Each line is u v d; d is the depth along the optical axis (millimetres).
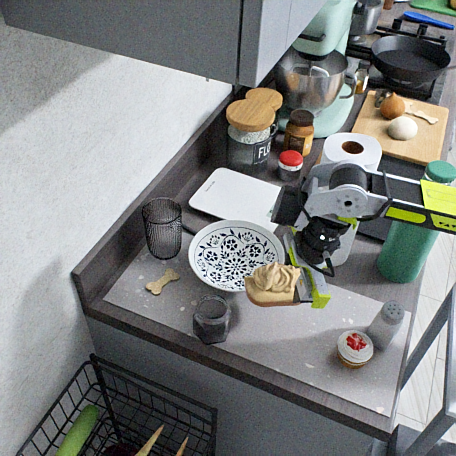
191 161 1196
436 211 654
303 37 1177
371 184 719
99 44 531
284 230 1116
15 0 538
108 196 915
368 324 943
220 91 1278
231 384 913
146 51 512
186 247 1060
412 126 1345
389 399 836
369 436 832
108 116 829
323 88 1269
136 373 1065
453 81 1665
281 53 538
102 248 919
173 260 1032
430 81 1643
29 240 739
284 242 873
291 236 870
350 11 1272
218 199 1153
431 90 1559
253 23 446
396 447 1434
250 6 436
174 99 1042
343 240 986
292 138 1268
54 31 545
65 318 912
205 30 468
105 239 933
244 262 1028
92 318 970
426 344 1229
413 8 2119
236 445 1109
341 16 1191
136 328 919
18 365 818
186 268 1019
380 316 864
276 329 924
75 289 912
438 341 1996
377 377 864
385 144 1348
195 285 988
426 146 1351
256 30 449
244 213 1123
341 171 695
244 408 960
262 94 1269
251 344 898
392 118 1419
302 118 1247
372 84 1609
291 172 1217
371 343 867
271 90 1287
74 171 789
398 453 1422
